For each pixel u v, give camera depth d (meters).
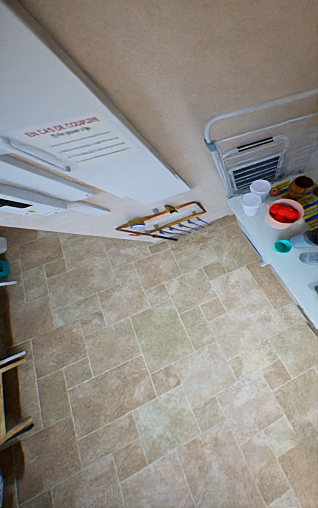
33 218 0.599
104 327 1.277
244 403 1.111
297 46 0.407
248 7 0.308
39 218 0.611
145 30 0.284
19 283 1.396
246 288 1.403
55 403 1.099
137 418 1.075
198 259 1.497
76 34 0.259
